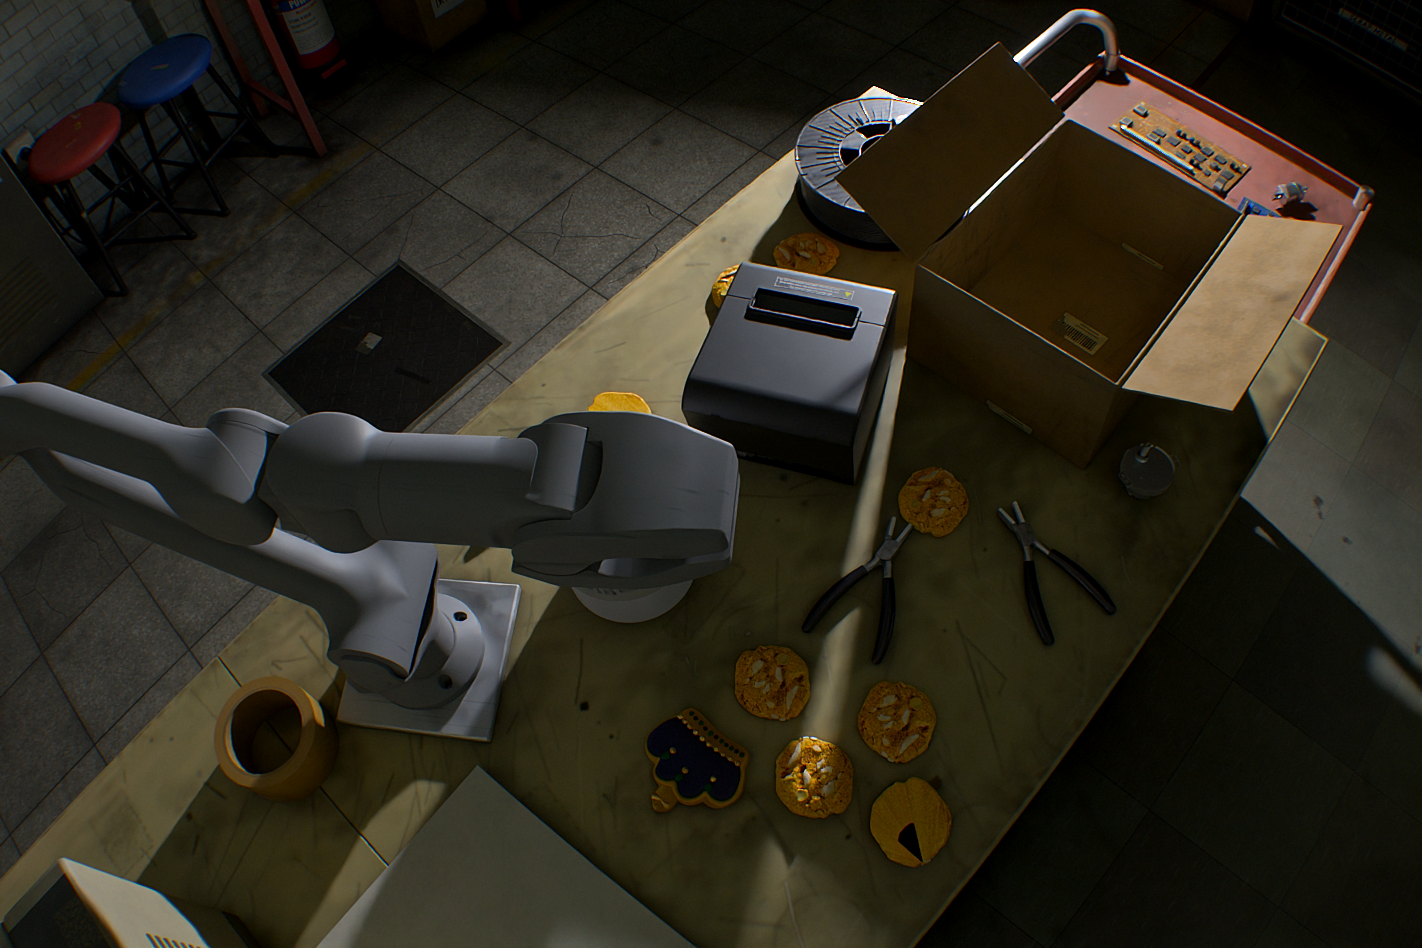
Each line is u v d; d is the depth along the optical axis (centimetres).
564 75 273.0
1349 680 165.5
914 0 279.1
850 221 103.5
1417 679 163.4
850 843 75.0
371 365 224.0
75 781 178.1
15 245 216.6
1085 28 267.7
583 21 286.8
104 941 51.2
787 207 109.5
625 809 78.0
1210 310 79.6
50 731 184.1
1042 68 258.5
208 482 56.4
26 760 181.0
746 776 78.5
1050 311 98.6
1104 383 79.1
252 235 253.0
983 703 79.6
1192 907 149.7
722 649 84.2
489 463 55.3
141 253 256.2
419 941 72.5
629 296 104.8
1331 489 185.8
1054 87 253.9
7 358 232.0
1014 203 96.3
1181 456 89.3
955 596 84.6
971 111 91.6
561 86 270.3
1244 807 157.0
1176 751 163.8
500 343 223.4
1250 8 261.3
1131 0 275.0
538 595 88.3
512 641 86.2
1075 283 100.2
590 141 256.3
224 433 58.3
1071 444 88.1
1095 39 264.7
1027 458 90.7
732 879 74.5
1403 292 210.0
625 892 73.5
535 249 237.6
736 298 89.2
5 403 53.6
